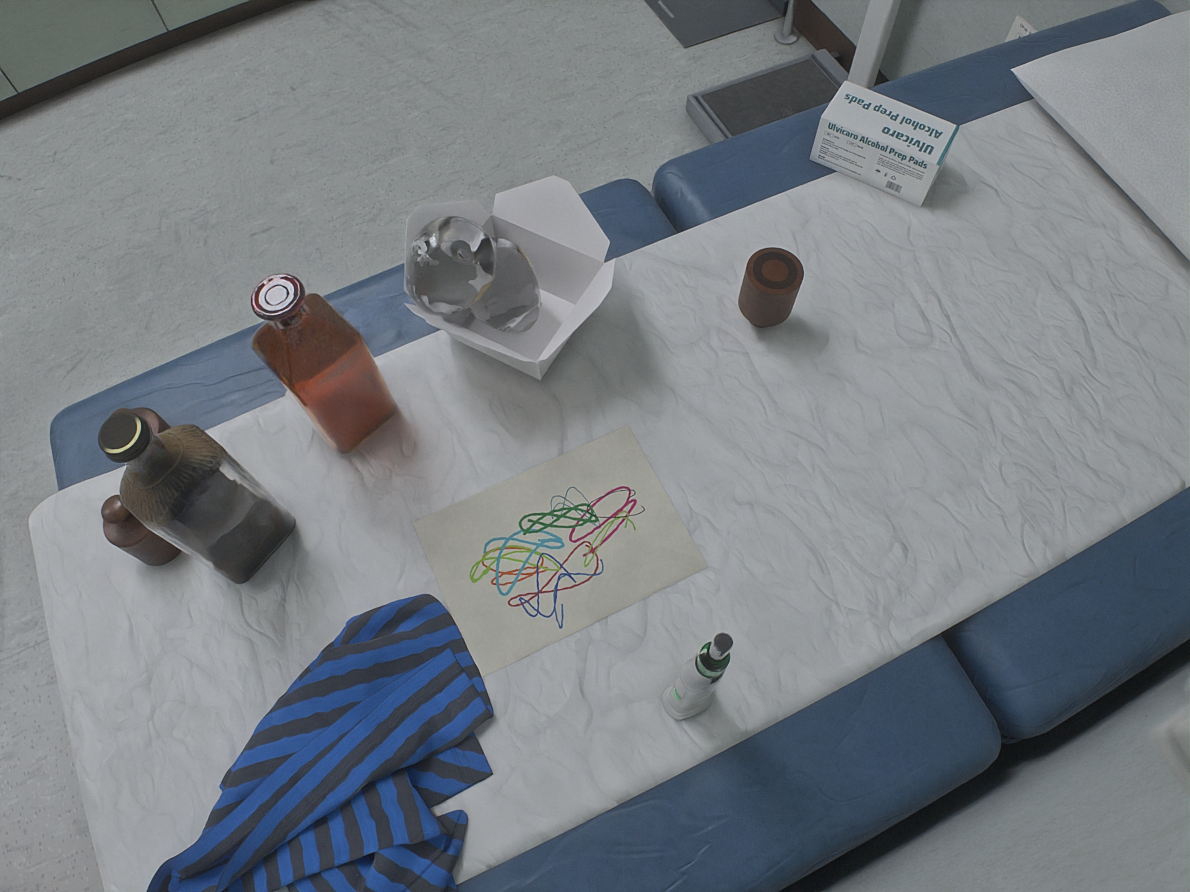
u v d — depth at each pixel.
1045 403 0.734
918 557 0.676
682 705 0.583
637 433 0.732
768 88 1.965
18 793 1.373
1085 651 0.638
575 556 0.684
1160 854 0.320
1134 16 0.970
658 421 0.736
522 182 1.940
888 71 1.913
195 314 1.807
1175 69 0.792
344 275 1.838
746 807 0.599
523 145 1.992
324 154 2.004
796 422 0.732
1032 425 0.725
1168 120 0.768
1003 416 0.729
